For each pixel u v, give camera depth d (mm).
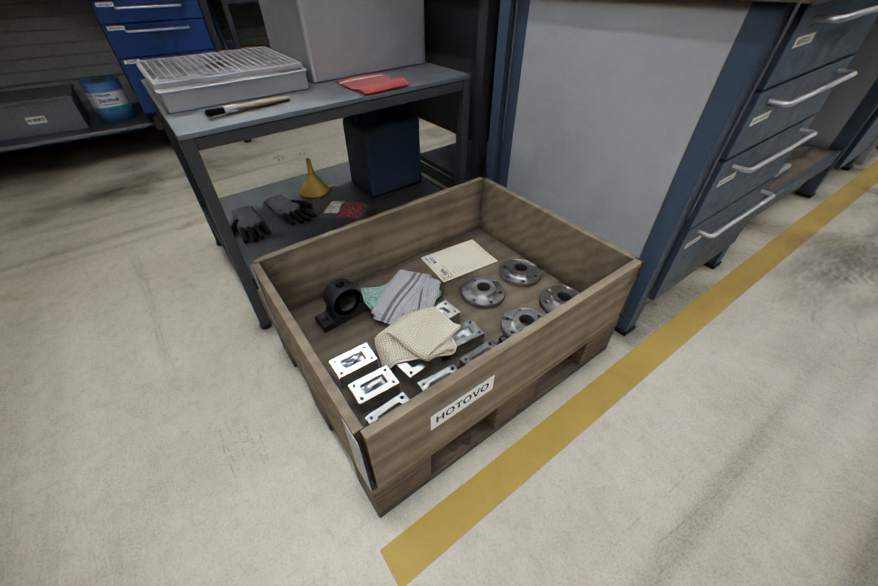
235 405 1052
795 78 840
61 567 787
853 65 1564
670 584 740
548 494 863
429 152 1861
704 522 817
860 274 1404
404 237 1233
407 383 924
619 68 908
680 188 902
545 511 837
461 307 1116
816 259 1474
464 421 817
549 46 1030
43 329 1288
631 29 857
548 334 833
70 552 806
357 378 934
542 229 1167
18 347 1232
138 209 1891
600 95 970
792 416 994
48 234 1732
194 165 896
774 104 804
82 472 928
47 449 974
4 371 1162
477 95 1316
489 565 766
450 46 1390
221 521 838
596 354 1143
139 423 1019
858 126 1615
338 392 683
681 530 806
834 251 1509
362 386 887
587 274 1093
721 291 1352
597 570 757
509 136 1272
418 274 1137
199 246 1637
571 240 1091
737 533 802
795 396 1037
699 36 767
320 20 1081
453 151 1864
